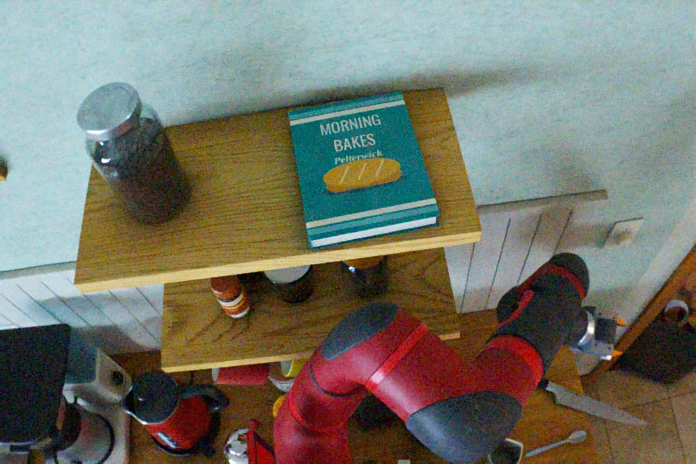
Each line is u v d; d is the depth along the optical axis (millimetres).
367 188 702
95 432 1264
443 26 711
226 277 927
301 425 942
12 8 605
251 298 1022
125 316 1308
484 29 719
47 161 846
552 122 886
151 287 1200
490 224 1113
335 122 758
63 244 1047
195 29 678
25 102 736
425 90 802
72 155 843
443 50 746
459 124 875
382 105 765
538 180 1019
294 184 743
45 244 1041
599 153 964
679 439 2059
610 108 865
